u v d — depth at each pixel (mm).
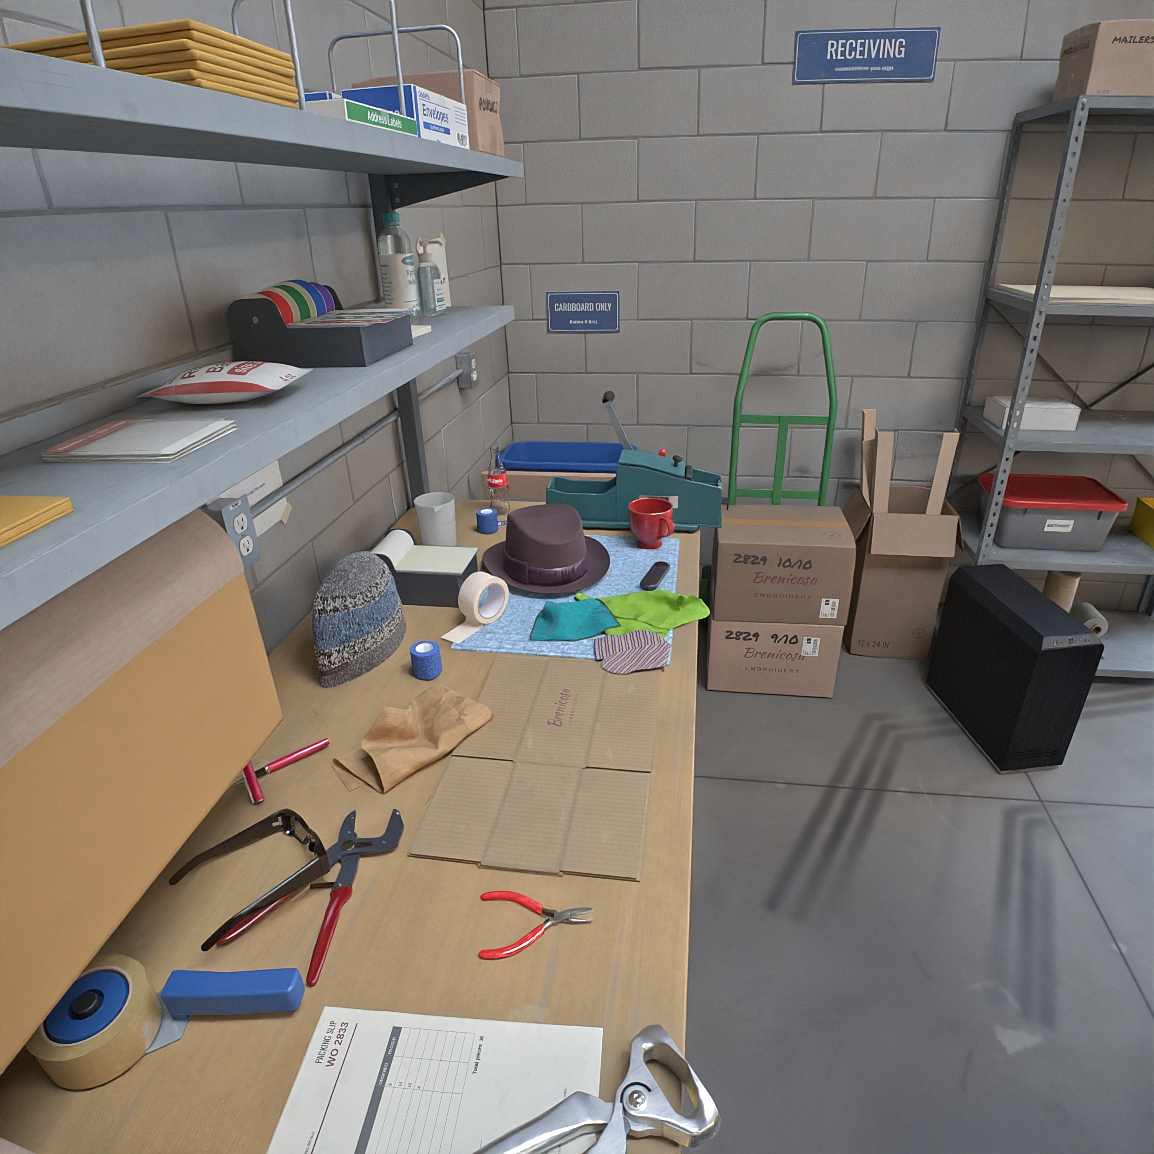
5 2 721
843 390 2710
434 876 842
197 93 544
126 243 924
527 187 2555
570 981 720
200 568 730
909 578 2633
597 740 1043
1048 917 1748
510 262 2681
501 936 768
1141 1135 1300
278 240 1270
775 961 1681
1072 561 2405
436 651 1189
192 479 628
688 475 1670
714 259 2571
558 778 975
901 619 2714
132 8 895
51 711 551
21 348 783
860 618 2742
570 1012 691
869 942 1715
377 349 1077
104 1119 602
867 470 2536
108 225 892
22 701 529
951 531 2512
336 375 996
